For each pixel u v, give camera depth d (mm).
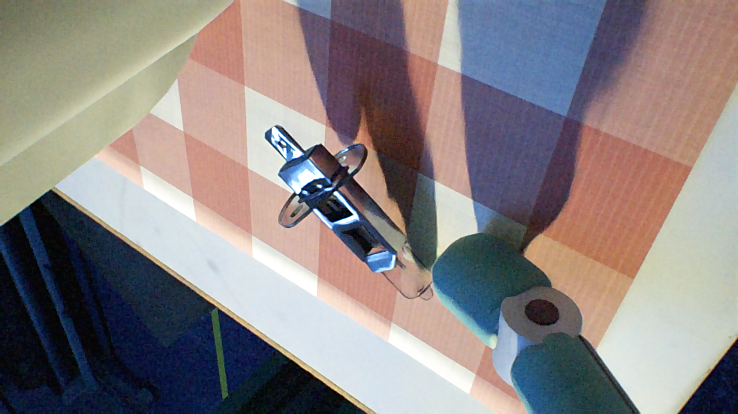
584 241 112
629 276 110
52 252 3245
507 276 109
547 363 97
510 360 106
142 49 66
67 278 3321
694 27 83
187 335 2693
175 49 108
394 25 113
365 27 117
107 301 3114
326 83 131
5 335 2838
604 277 113
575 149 103
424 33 110
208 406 3008
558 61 97
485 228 124
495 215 121
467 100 111
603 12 89
